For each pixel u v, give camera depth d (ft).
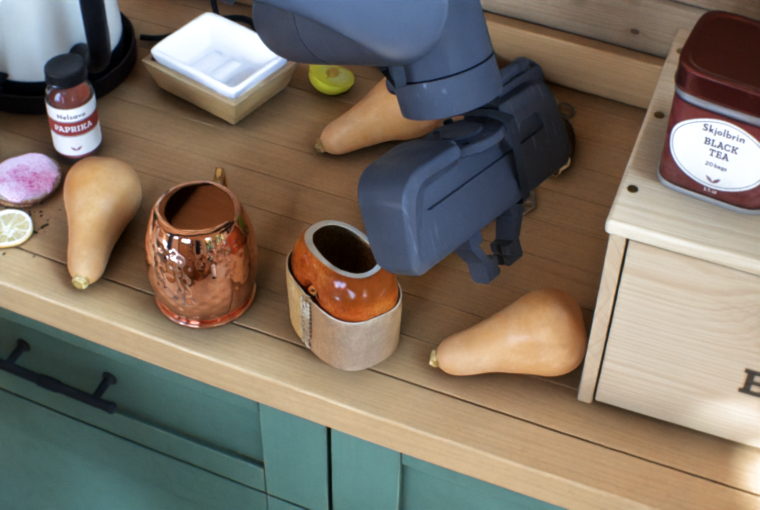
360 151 3.842
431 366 3.227
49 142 3.849
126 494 4.096
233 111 3.829
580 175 3.785
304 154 3.827
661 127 2.958
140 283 3.417
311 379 3.187
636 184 2.805
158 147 3.839
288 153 3.829
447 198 2.854
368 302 3.069
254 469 3.609
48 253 3.493
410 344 3.280
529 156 3.060
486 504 3.309
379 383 3.182
